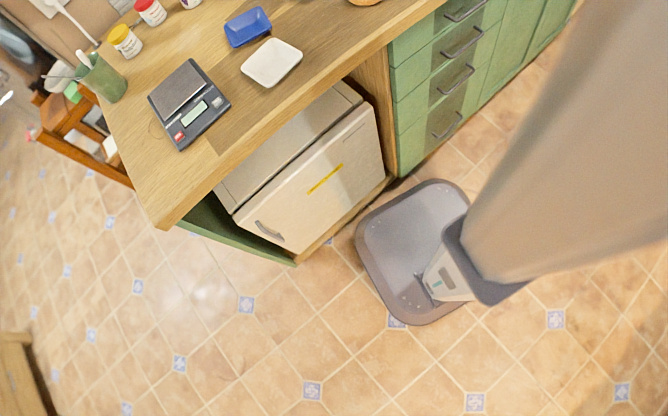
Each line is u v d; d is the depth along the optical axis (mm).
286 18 568
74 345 1387
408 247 1035
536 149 144
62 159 1823
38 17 542
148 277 1436
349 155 892
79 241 1581
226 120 512
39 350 1412
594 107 96
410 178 1381
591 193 119
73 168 1770
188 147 509
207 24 606
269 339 1263
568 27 1504
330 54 520
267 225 856
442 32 671
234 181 788
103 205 1624
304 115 814
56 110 818
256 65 532
